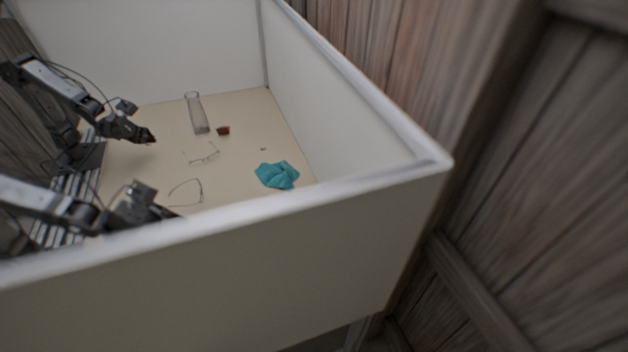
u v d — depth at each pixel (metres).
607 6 0.351
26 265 0.316
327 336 1.498
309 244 0.454
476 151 0.619
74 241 0.958
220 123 1.511
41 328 0.370
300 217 0.398
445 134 0.596
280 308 0.586
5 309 0.326
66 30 1.293
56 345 0.407
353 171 0.825
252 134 1.447
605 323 0.473
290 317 0.638
